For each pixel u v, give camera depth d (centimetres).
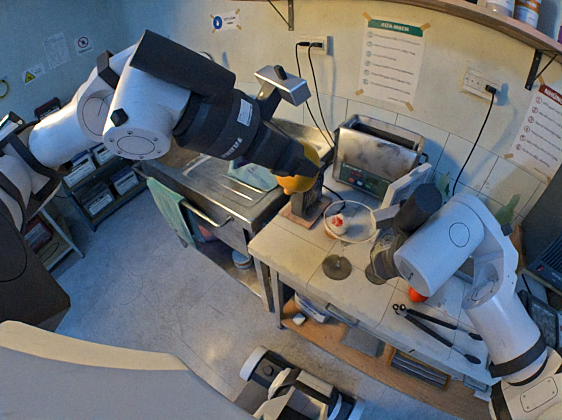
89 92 17.5
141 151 18.8
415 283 22.1
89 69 138.0
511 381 13.3
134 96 15.2
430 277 18.8
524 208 52.9
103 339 110.8
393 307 46.3
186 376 5.2
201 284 141.5
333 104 83.5
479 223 18.7
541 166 41.7
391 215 36.3
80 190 183.4
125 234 173.4
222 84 18.2
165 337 116.1
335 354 94.4
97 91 18.4
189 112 20.0
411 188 53.5
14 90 87.9
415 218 23.2
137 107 15.2
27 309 6.5
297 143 28.8
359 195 75.3
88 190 172.7
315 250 60.7
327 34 65.1
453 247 18.8
